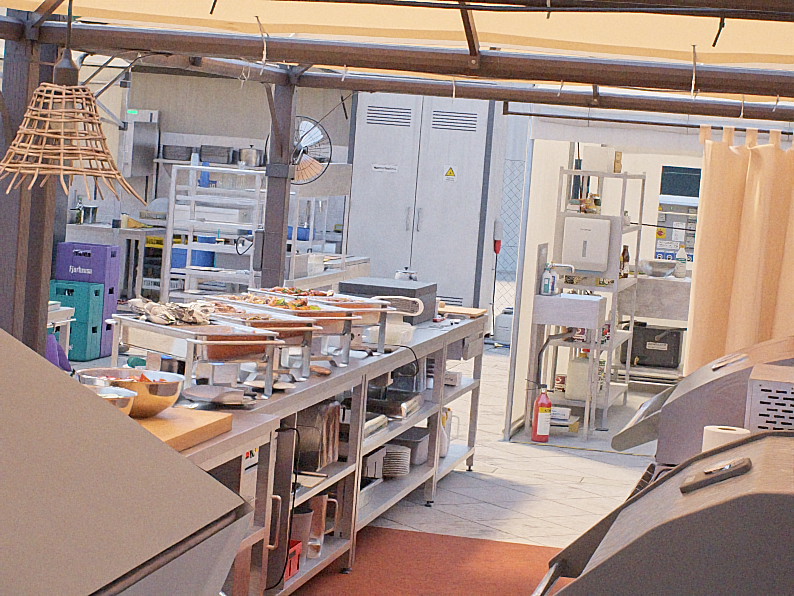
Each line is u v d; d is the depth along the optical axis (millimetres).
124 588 1373
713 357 9454
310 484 7838
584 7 3162
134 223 18020
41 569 1302
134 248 19704
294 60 6348
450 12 6065
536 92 9386
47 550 1339
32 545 1333
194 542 1533
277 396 7188
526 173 12666
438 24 6131
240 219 17678
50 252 6789
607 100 9314
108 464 1559
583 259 13579
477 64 6181
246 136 20167
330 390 7912
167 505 1554
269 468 6672
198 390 6862
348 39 6581
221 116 20208
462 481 11126
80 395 1670
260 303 8314
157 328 7057
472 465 11479
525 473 11572
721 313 9434
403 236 19085
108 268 15534
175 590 1502
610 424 13964
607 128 12522
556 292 14736
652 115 12467
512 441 12761
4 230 6540
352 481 8474
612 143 12521
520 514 10249
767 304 9407
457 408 14227
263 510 6680
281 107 9616
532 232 13385
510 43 6162
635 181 16662
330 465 8353
